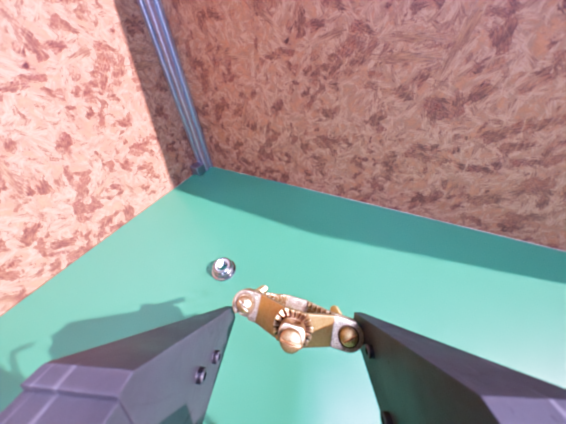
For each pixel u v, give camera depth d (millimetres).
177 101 457
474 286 291
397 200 402
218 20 336
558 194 283
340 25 272
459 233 364
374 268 322
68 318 290
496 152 284
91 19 303
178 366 66
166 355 60
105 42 325
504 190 309
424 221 390
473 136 285
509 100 246
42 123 286
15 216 286
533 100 237
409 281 303
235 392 221
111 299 308
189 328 81
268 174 516
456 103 271
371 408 205
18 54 251
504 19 210
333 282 309
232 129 474
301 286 307
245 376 231
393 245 353
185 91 450
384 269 320
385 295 290
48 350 260
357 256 341
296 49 313
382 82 292
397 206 411
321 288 303
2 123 254
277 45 321
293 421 202
